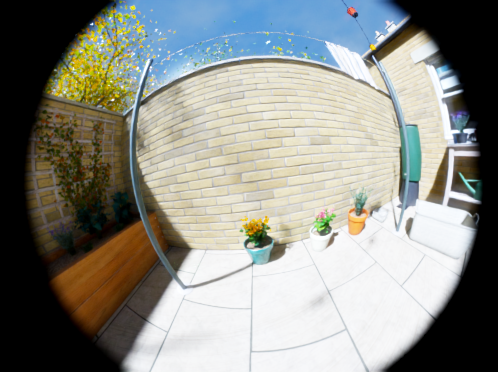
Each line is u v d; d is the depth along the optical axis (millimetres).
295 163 981
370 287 269
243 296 551
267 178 1001
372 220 905
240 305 472
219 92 890
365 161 960
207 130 950
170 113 915
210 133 952
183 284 557
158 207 1062
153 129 936
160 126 931
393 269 247
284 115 921
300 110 913
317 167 982
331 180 1001
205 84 873
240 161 985
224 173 1001
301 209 1041
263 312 404
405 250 277
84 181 348
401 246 338
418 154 448
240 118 932
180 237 1105
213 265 884
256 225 858
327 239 797
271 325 301
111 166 789
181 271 753
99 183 577
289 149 966
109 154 736
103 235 432
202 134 953
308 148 961
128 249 508
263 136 955
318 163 981
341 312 234
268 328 282
